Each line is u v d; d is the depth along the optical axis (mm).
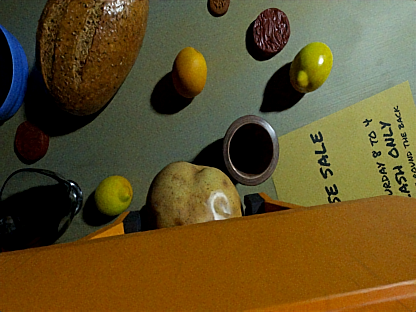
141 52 343
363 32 307
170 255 51
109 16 256
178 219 92
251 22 323
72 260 54
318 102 315
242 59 326
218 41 330
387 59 304
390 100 304
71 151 361
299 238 52
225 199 101
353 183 312
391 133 305
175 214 92
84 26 246
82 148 358
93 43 254
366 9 305
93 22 250
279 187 324
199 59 275
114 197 291
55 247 63
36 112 366
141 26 299
